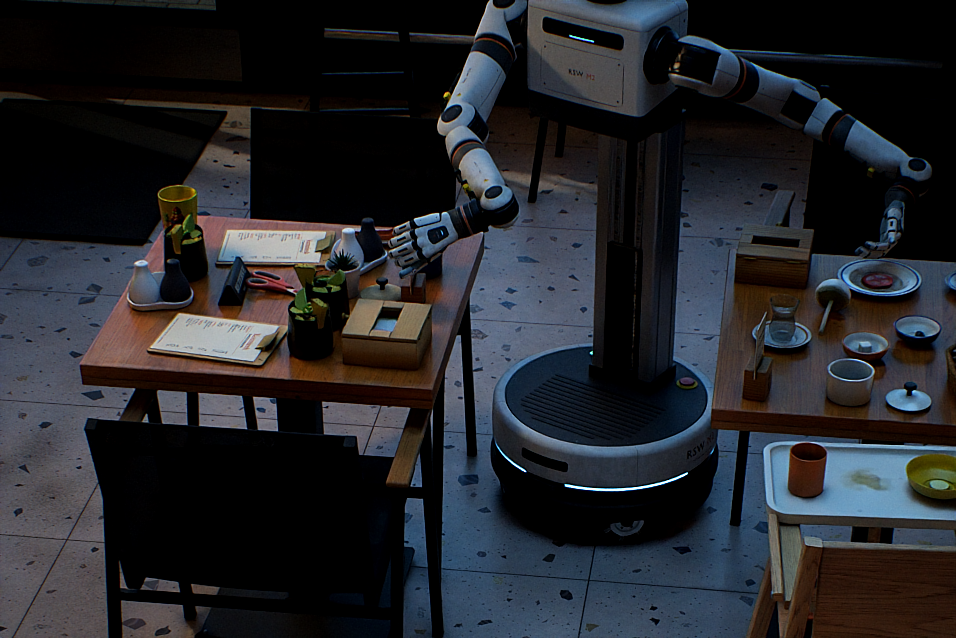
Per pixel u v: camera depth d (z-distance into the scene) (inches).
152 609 186.06
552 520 193.88
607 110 175.58
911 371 161.75
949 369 158.31
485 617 185.39
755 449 208.95
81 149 267.42
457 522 197.82
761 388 157.21
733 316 168.94
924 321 166.51
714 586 189.51
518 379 199.29
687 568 191.82
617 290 198.22
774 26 270.70
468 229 163.89
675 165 187.31
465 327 196.19
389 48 278.78
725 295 171.94
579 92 176.20
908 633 137.34
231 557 156.54
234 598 160.62
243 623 183.09
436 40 269.34
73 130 272.36
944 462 148.43
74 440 209.54
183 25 280.23
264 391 161.07
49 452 207.64
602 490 190.61
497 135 272.47
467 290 173.61
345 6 276.42
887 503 145.88
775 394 158.72
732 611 186.37
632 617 185.53
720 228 250.22
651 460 189.59
